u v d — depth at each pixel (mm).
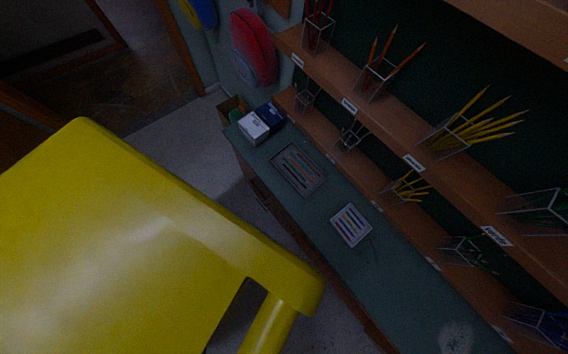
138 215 348
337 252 731
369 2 498
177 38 1471
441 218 732
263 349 312
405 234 741
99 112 1917
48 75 2024
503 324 641
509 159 459
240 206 1637
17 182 354
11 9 1592
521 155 437
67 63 2051
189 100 2036
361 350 1308
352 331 1346
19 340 274
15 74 1874
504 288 684
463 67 427
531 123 395
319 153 892
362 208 803
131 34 2375
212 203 373
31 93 1963
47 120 1317
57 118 1397
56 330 281
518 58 359
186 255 329
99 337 281
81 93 1995
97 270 312
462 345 641
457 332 654
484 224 459
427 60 472
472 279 689
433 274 720
